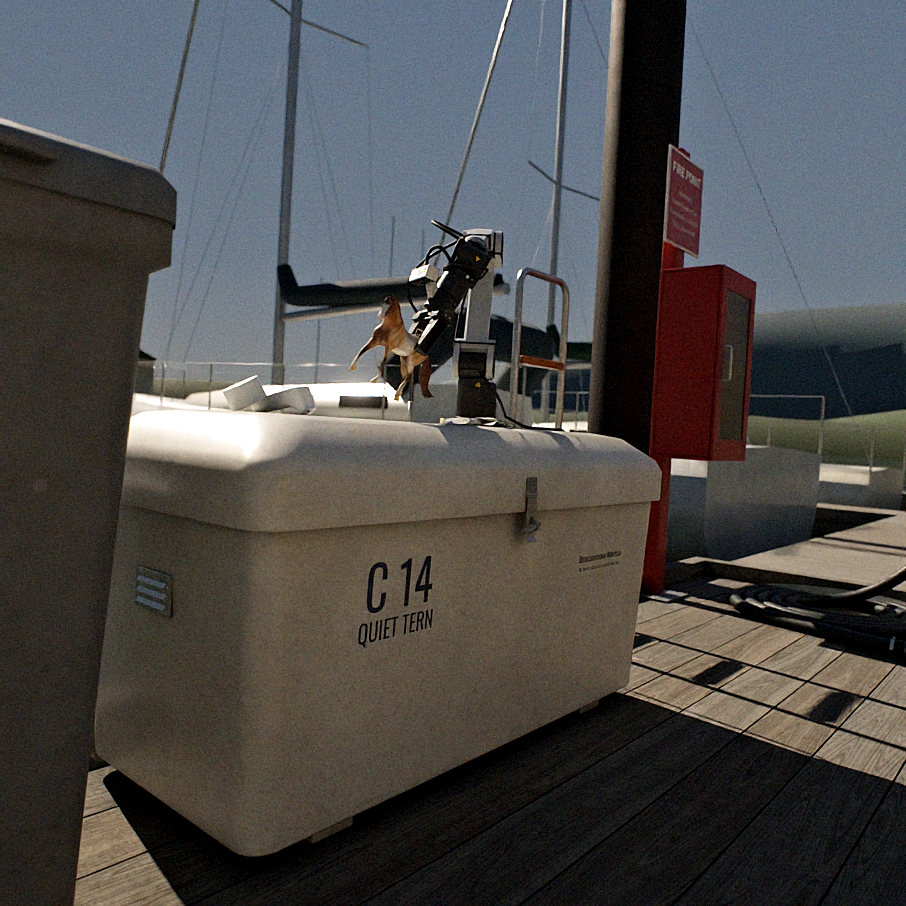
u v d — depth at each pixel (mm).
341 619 1051
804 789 1346
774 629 2529
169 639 1085
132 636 1157
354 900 962
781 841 1162
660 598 2885
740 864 1092
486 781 1316
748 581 3371
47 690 787
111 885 960
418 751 1209
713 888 1029
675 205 2857
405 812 1193
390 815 1181
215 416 1094
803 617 2552
